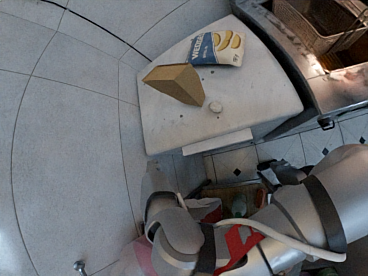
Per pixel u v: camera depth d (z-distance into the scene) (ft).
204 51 0.898
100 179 1.085
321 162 0.175
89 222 0.859
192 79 0.736
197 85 0.835
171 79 0.653
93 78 1.198
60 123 0.840
